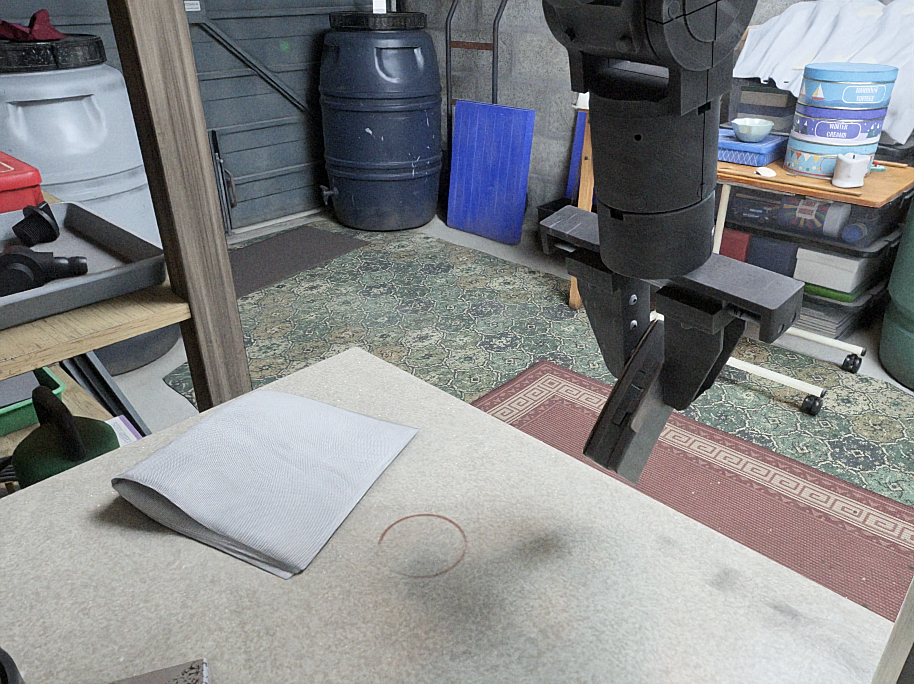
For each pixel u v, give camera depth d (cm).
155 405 206.3
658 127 29.8
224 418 51.9
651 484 170.4
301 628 37.9
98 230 74.9
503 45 335.4
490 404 202.9
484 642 37.0
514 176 315.3
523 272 295.1
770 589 40.0
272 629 37.9
